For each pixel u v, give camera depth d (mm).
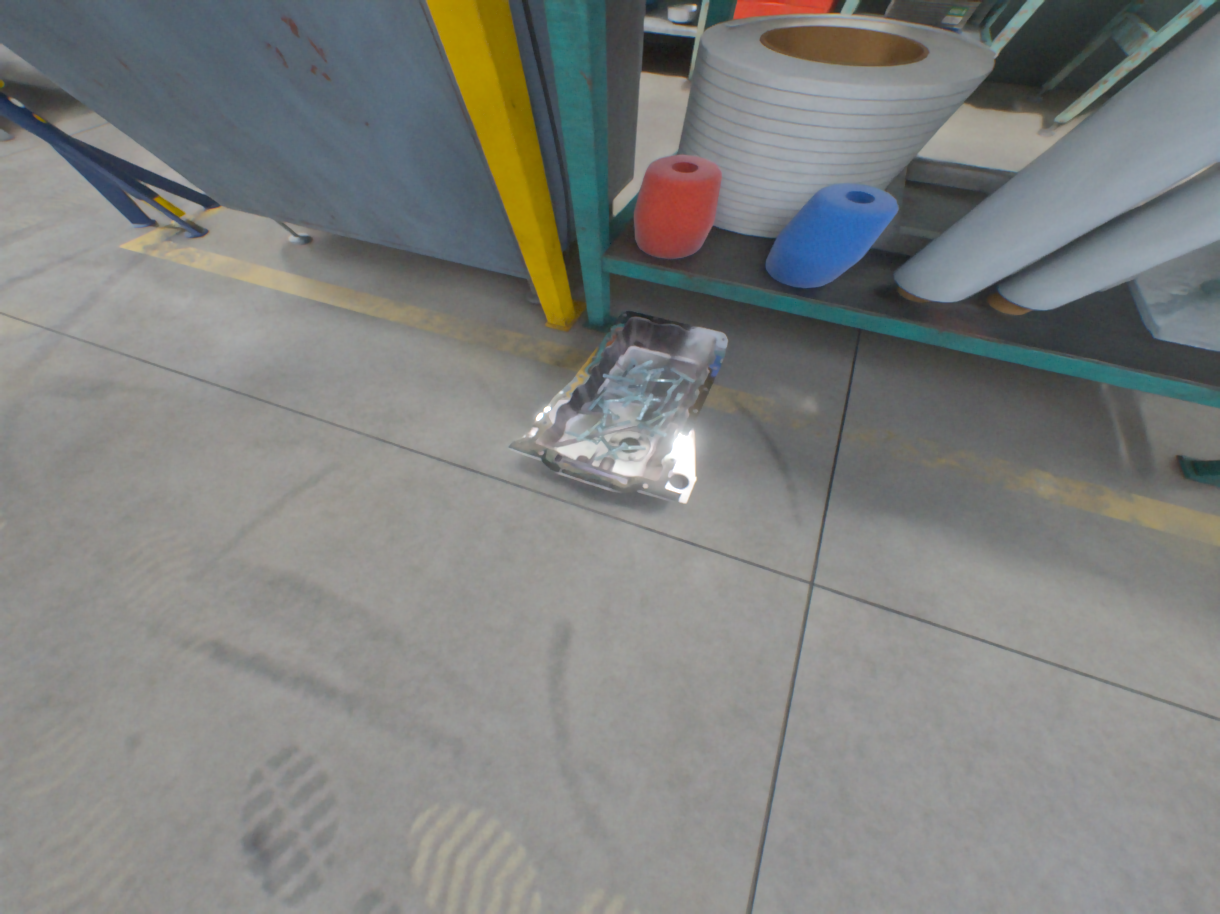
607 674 364
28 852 294
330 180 460
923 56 320
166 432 501
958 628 390
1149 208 269
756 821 310
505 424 517
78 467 472
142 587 398
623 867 295
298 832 303
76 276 672
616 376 520
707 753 333
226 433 502
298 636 376
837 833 307
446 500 456
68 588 397
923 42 346
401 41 266
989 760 334
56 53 392
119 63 377
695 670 367
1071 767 332
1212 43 179
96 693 349
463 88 258
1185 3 1051
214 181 557
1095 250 299
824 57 395
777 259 381
